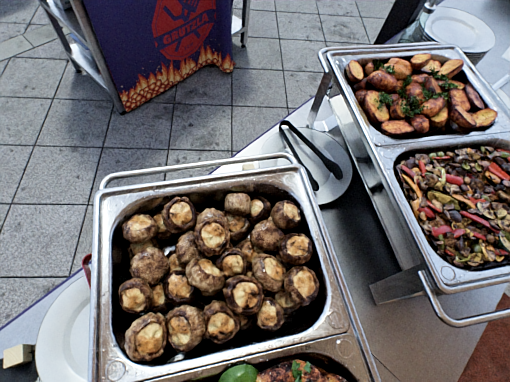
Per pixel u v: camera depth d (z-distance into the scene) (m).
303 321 0.437
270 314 0.411
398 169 0.548
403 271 0.521
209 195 0.503
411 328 0.622
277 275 0.429
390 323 0.624
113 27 1.486
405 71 0.649
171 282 0.422
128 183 1.721
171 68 1.953
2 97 1.954
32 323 0.573
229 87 2.164
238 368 0.357
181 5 1.685
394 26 1.199
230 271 0.434
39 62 2.137
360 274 0.669
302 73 2.299
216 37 2.030
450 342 0.615
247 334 0.443
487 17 1.242
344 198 0.762
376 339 0.607
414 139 0.577
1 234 1.523
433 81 0.643
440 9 1.030
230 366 0.370
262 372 0.361
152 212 0.503
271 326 0.409
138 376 0.357
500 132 0.604
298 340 0.390
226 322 0.395
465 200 0.523
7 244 1.501
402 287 0.530
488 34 0.980
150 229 0.449
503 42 1.162
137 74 1.788
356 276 0.666
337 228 0.720
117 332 0.389
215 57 2.164
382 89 0.637
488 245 0.492
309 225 0.472
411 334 0.616
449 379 0.582
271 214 0.478
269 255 0.450
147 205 0.485
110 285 0.406
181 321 0.380
